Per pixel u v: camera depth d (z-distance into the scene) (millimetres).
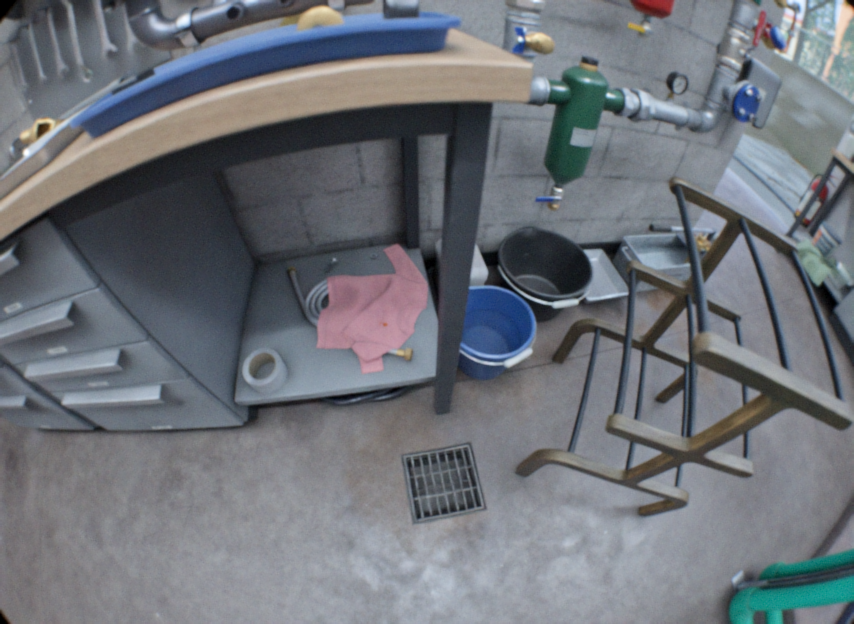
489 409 969
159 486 754
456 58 231
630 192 1118
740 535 641
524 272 1270
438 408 909
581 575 665
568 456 649
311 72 213
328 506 788
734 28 419
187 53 500
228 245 858
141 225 459
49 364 423
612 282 1275
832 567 248
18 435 709
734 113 554
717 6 483
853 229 1054
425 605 637
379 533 752
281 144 291
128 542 619
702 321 307
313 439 900
